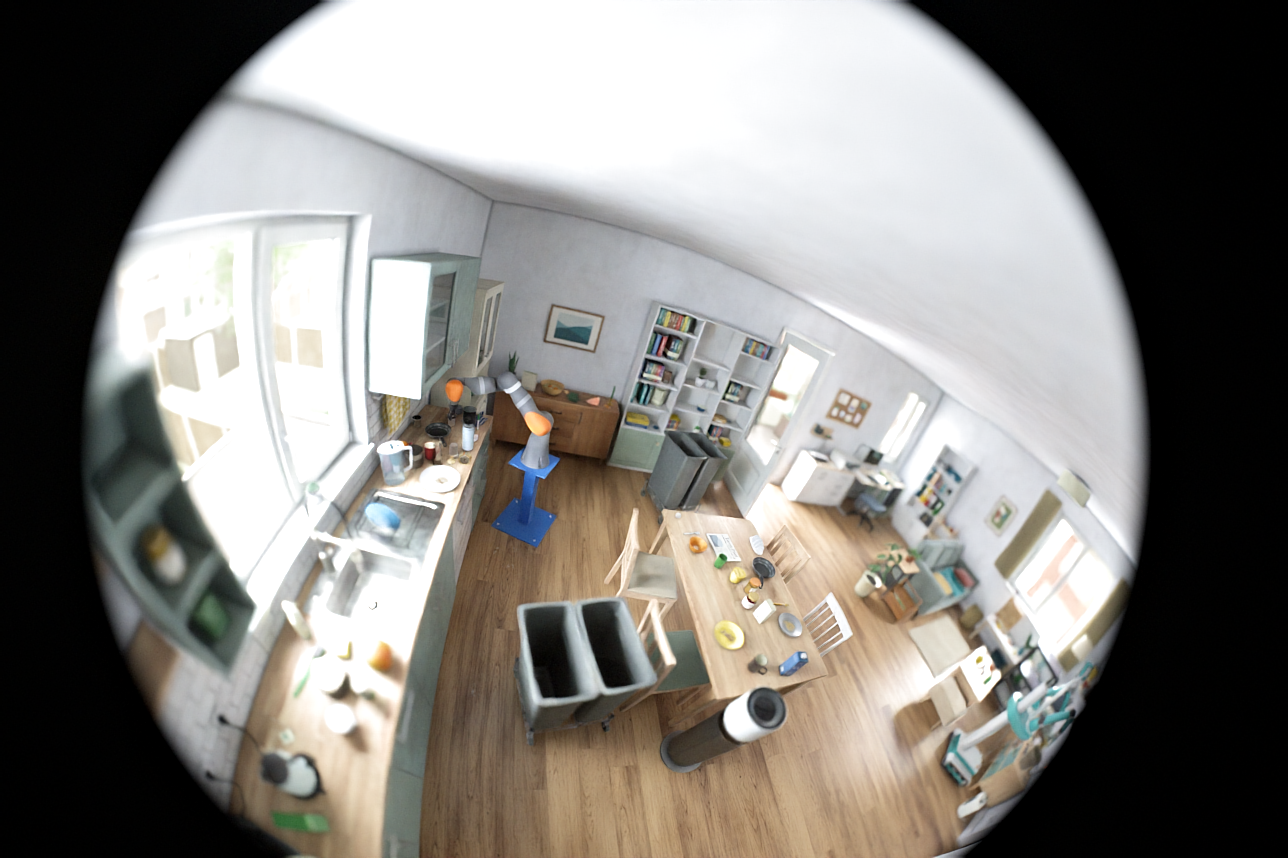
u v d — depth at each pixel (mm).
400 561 1445
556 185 1660
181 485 304
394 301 1373
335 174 723
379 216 1154
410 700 975
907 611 2900
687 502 3717
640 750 1647
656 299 3582
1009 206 196
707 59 287
